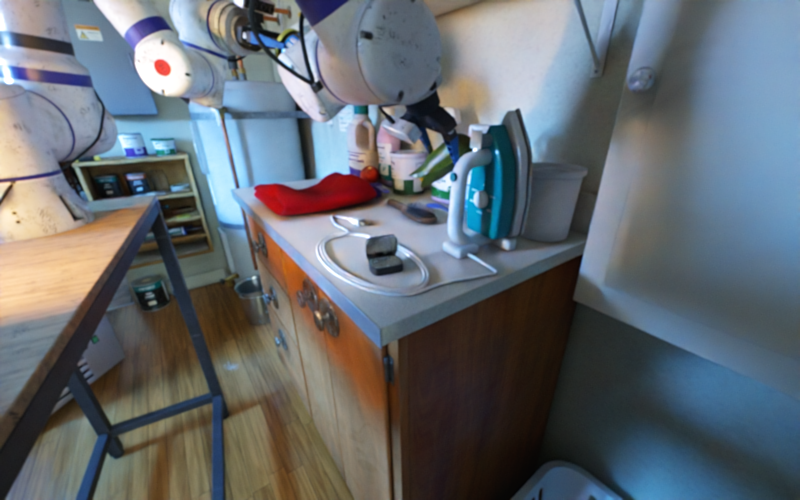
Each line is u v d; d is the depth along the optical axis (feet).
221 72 2.626
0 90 1.983
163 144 6.113
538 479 2.851
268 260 3.631
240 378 5.151
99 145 2.791
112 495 3.601
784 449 1.903
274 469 3.843
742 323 1.535
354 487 3.033
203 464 3.906
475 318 1.919
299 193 2.987
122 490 3.648
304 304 2.446
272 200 3.130
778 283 1.406
